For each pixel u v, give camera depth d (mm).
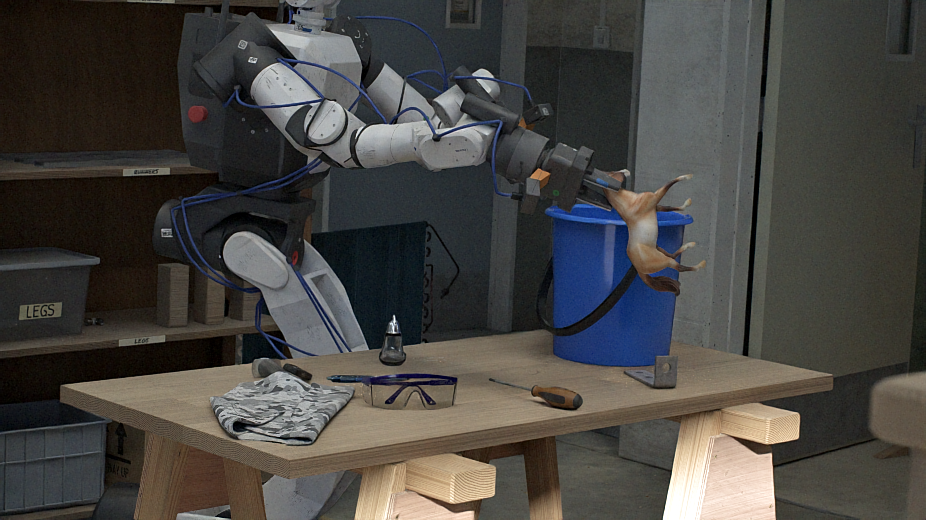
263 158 3773
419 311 6606
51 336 4723
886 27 6188
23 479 4663
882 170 6278
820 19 5896
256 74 3553
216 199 3857
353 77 3867
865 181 6208
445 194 7983
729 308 5819
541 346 3827
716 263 5756
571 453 6084
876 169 6250
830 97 5992
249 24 3600
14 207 4893
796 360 6032
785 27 5760
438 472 2935
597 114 8037
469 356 3688
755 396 3531
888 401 687
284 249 3845
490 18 8024
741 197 5778
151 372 5231
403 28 7722
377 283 6408
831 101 5999
